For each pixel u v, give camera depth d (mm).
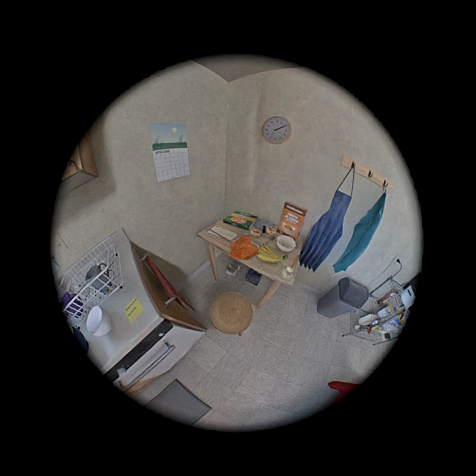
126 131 163
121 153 220
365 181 309
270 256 607
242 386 378
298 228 724
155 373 225
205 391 309
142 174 400
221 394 302
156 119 244
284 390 294
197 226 1042
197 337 603
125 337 122
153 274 716
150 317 202
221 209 1261
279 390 305
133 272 309
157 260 753
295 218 708
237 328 537
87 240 208
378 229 355
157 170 470
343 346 459
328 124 258
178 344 381
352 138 209
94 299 134
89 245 224
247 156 780
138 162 338
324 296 925
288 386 320
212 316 590
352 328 579
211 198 1038
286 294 1156
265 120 463
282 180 747
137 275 303
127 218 430
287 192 780
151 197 528
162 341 257
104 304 158
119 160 233
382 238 341
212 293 1156
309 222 792
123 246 420
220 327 536
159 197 581
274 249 715
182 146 507
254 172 845
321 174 526
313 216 742
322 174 521
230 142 763
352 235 524
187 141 512
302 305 1016
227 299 698
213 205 1112
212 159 792
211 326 852
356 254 493
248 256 649
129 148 242
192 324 529
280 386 339
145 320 190
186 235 960
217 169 907
